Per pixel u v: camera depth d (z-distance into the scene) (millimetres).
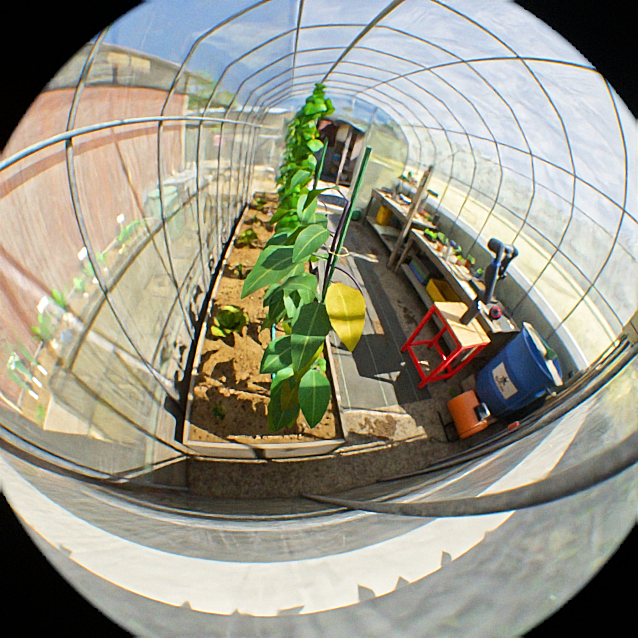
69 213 812
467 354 1779
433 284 2450
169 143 2165
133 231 1726
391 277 3000
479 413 1329
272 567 196
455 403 1515
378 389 1746
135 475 800
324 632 138
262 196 3303
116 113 783
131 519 264
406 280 3054
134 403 1129
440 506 160
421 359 2079
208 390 1077
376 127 2990
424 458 1387
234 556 211
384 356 2001
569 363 1153
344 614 215
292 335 519
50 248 687
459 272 2066
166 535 251
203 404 1014
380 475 1261
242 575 171
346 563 220
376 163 4069
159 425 788
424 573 201
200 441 881
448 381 1957
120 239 1561
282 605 140
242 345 1327
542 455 400
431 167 2017
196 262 2316
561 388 1157
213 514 682
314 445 993
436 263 2198
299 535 409
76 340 842
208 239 2704
